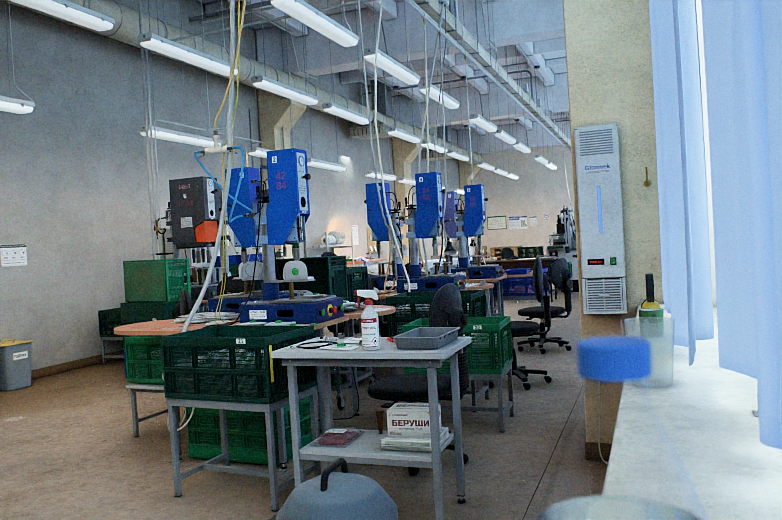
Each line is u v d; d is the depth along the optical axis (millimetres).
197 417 3752
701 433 1162
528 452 3557
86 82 7526
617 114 3267
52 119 7065
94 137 7608
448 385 3441
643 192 3239
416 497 3018
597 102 3297
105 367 7193
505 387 5148
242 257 4512
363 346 2721
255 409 2956
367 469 3439
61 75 7198
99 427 4597
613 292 3209
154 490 3287
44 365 6832
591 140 3200
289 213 3747
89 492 3299
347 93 14169
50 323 6929
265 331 3381
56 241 7051
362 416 4524
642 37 3211
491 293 7301
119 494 3252
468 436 3917
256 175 4506
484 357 3974
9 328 6472
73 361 7176
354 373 4540
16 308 6557
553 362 6041
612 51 3262
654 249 3232
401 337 2675
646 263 3247
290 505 1840
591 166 3205
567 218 14260
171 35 7889
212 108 9732
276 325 3492
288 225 3753
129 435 4348
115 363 7438
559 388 5001
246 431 3620
